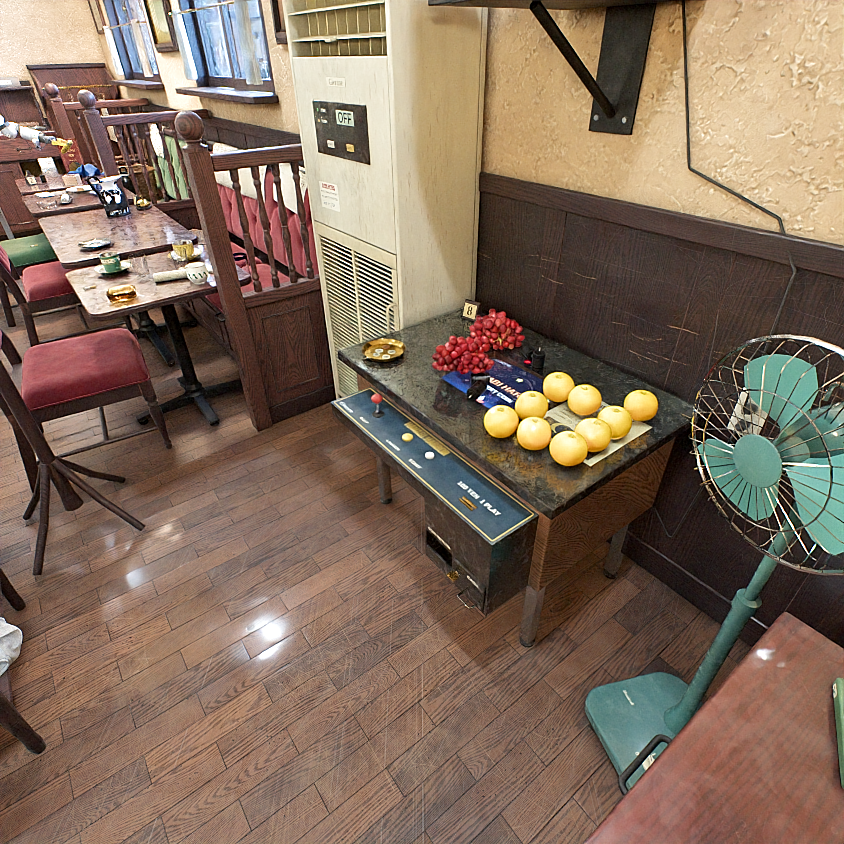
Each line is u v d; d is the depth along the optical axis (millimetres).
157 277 2041
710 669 1083
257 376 2178
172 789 1190
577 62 1076
